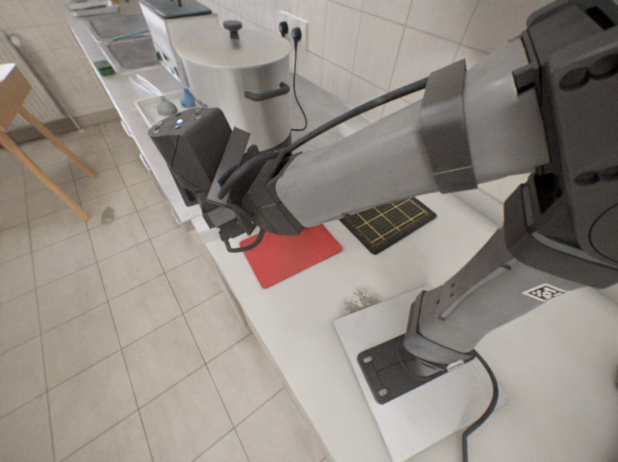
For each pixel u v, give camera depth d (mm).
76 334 1283
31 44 1932
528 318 487
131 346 1259
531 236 159
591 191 114
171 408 1112
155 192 1924
